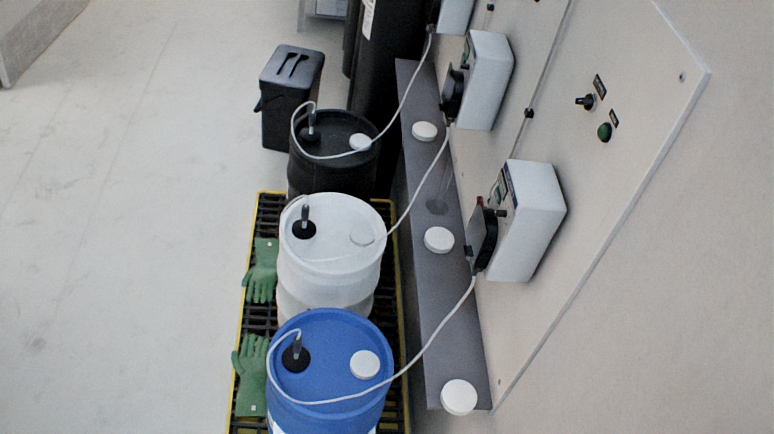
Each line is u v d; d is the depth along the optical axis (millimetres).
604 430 764
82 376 1934
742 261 532
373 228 1782
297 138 2007
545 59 1044
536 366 1019
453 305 1346
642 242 720
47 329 2027
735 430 512
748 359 508
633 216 746
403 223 2489
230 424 1777
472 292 1379
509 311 1144
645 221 716
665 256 667
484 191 1366
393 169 2508
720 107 577
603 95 818
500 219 967
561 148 958
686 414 593
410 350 2139
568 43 947
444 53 1880
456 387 1188
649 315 690
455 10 1545
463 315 1331
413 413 1998
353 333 1526
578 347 869
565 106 950
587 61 876
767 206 501
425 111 1827
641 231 724
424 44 2301
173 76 3144
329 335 1511
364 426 1445
